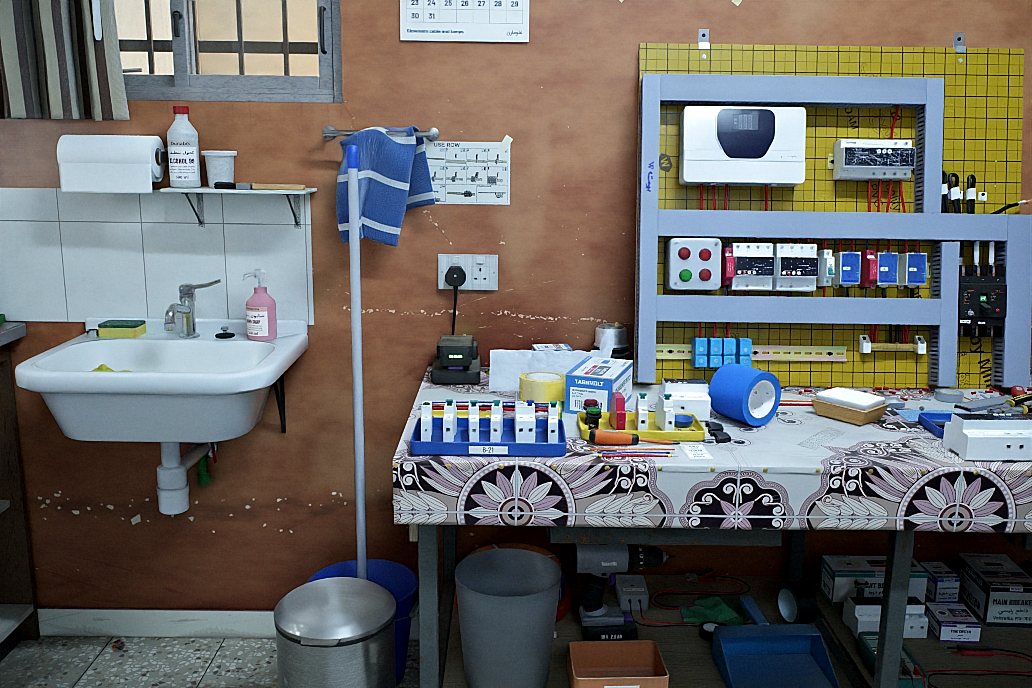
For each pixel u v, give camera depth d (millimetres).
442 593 2359
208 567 2487
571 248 2308
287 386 2382
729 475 1682
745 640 2058
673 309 2147
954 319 2149
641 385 2209
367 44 2205
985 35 2202
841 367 2211
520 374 2178
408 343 2358
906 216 2144
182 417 1983
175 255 2306
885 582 1799
